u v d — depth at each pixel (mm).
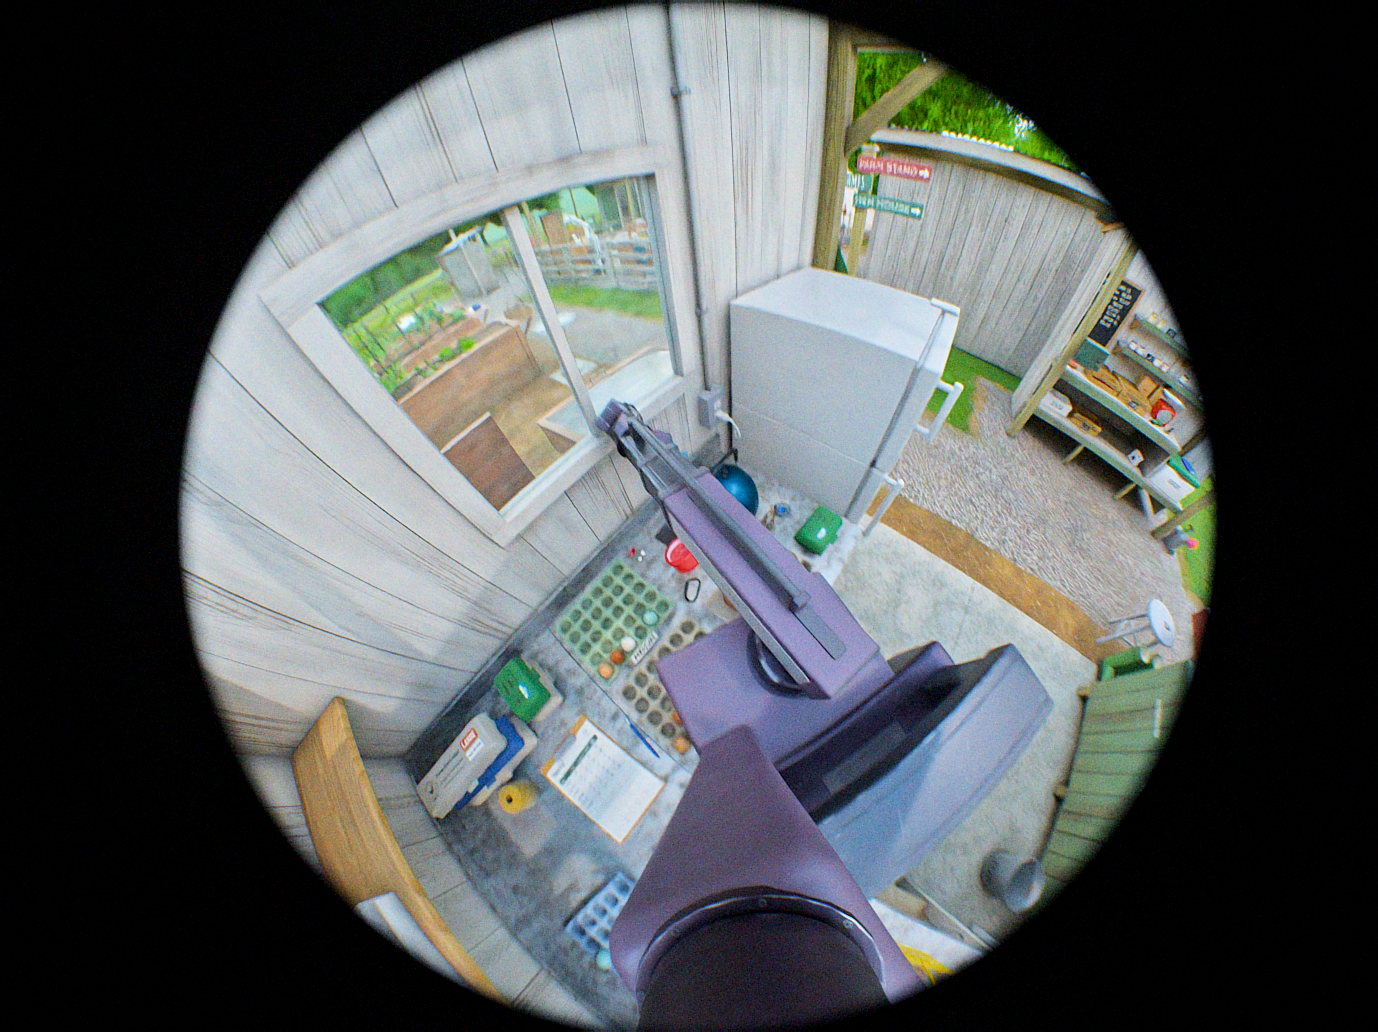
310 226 135
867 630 1593
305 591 304
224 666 186
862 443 832
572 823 590
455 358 2683
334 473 298
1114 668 1009
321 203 130
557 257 5518
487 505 545
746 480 991
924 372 568
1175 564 1271
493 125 205
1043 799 862
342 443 293
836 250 970
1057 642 1308
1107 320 1343
